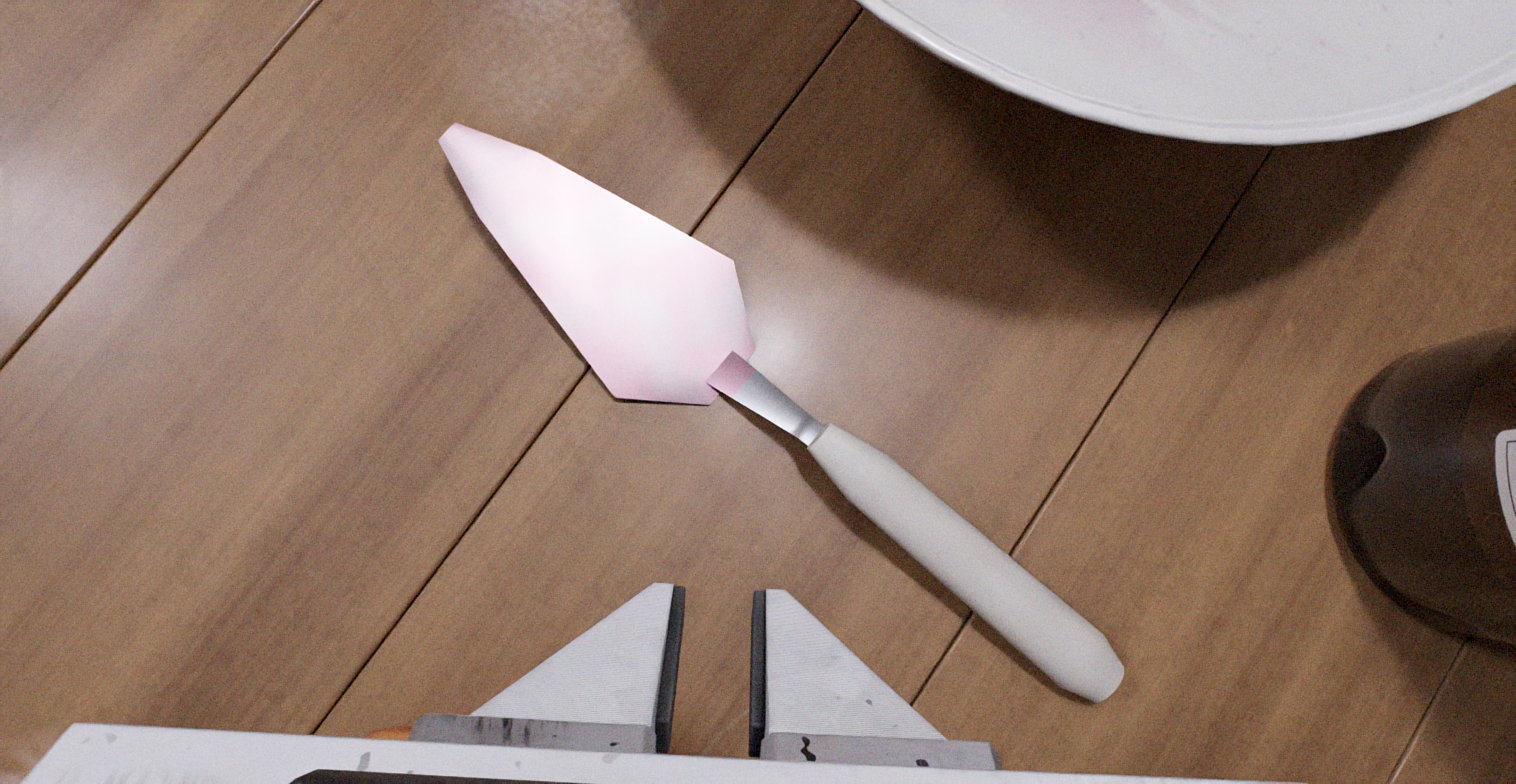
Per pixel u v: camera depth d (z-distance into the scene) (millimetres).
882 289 322
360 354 306
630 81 325
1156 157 336
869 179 327
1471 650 322
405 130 316
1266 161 340
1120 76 226
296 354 304
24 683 286
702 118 325
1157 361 326
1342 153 342
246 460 299
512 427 307
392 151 315
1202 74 228
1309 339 332
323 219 310
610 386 305
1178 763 309
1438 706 318
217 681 290
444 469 303
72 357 299
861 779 94
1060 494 318
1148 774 308
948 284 324
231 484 298
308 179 312
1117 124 220
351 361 305
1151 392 325
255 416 301
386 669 294
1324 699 316
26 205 304
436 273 311
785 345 317
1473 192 344
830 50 333
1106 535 317
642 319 308
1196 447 323
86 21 313
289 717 290
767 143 325
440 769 91
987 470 317
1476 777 316
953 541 290
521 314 312
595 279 305
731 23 330
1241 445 325
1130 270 330
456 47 321
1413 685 319
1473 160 346
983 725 306
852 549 310
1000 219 328
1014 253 327
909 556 311
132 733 92
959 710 306
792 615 148
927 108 332
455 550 301
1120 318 327
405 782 73
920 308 322
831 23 333
